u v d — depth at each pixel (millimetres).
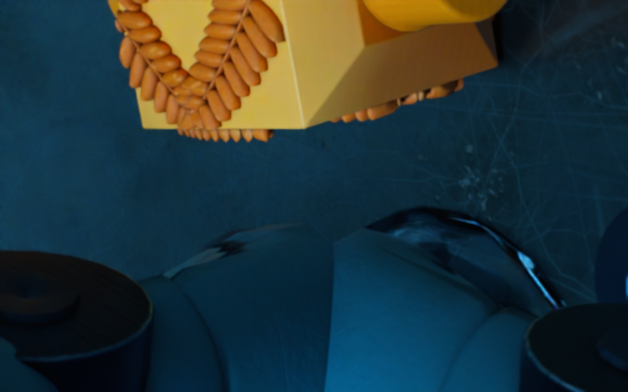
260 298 123
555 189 312
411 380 121
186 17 296
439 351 121
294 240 129
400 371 122
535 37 306
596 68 298
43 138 424
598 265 282
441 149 329
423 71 296
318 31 280
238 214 377
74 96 410
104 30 395
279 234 130
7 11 421
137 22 302
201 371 118
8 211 443
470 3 277
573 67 302
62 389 109
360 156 346
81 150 413
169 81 300
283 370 123
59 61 411
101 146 407
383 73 289
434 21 280
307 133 355
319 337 125
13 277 117
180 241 395
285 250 128
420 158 334
